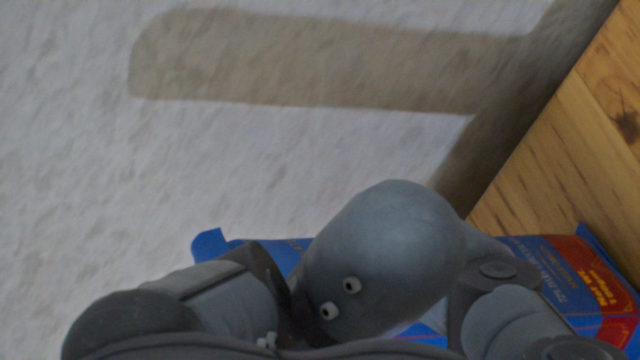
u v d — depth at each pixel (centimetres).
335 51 41.7
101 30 37.9
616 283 39.5
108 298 20.5
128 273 45.2
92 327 20.2
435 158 46.9
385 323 25.3
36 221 42.1
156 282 21.9
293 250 35.5
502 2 42.8
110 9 37.5
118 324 20.1
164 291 21.4
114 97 39.7
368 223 24.6
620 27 41.1
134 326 20.1
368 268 24.6
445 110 45.3
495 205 44.8
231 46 40.0
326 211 46.7
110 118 40.2
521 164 44.0
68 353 20.4
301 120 43.2
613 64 41.2
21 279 43.6
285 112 42.7
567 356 26.4
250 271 24.9
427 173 47.3
